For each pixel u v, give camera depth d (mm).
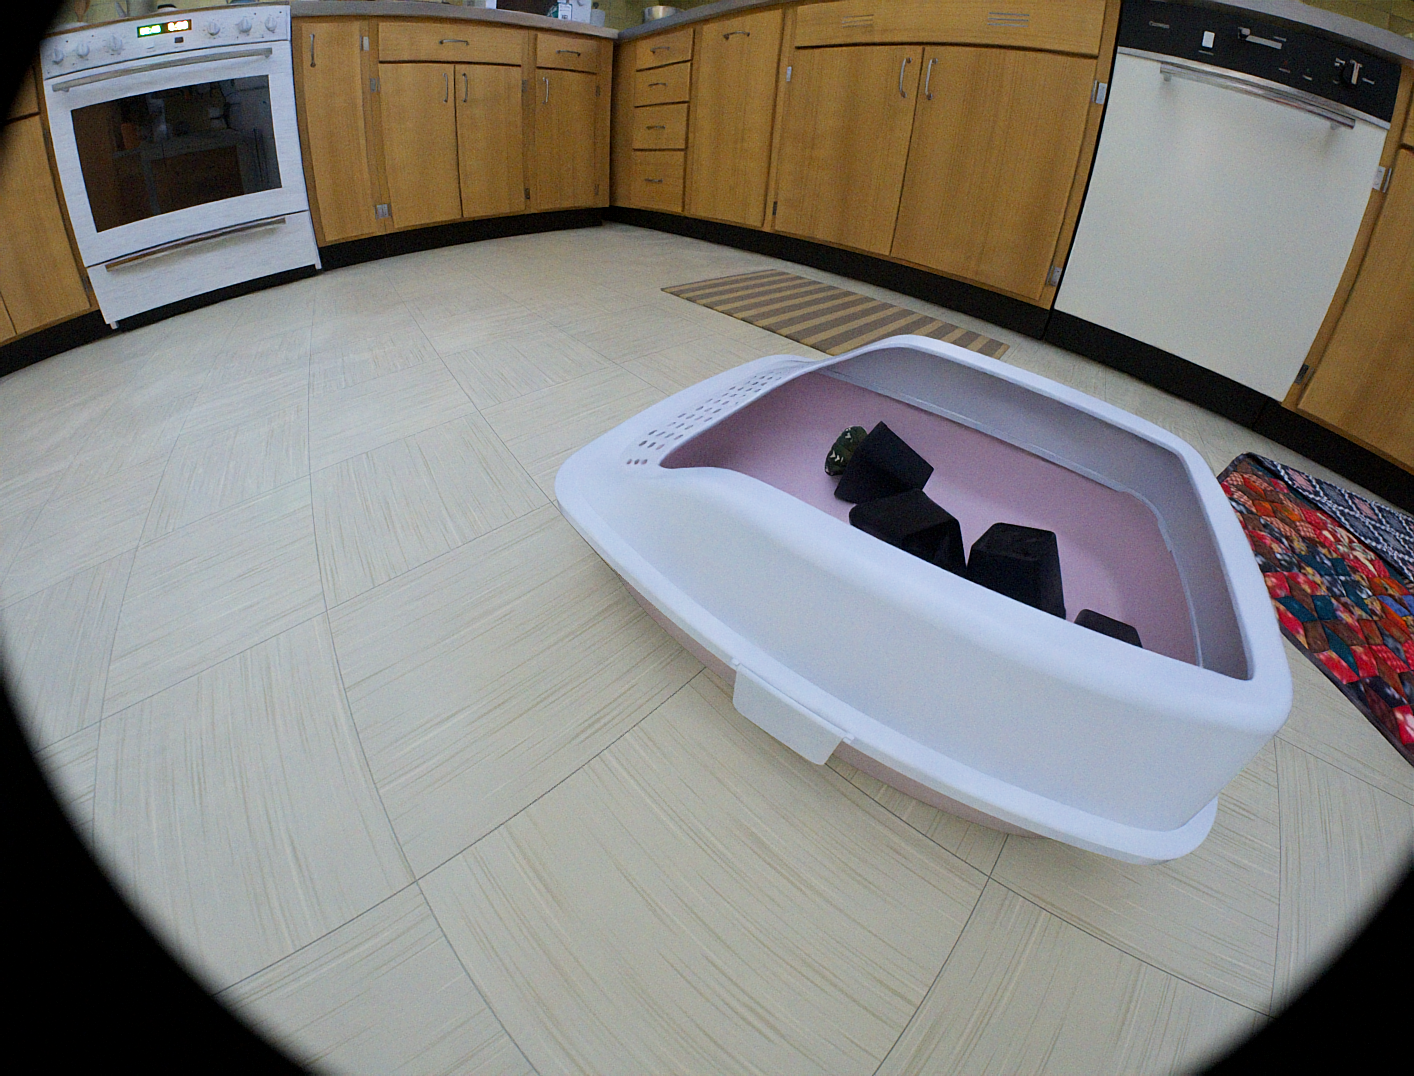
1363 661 217
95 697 108
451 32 1087
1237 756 93
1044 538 259
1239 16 445
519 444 483
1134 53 600
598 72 1581
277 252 968
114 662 136
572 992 106
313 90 859
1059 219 859
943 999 108
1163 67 547
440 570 317
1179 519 276
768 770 224
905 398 459
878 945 136
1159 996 78
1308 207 477
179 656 171
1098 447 347
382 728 198
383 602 277
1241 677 136
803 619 180
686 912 150
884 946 136
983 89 855
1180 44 532
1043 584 236
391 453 435
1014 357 914
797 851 182
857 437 434
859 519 330
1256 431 724
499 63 1270
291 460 390
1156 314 769
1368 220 403
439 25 1046
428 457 439
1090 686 118
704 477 211
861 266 1358
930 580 158
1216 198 606
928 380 437
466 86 1203
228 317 777
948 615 144
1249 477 545
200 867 79
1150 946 104
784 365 487
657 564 237
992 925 138
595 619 307
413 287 1011
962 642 141
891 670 160
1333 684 212
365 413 495
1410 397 399
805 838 189
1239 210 580
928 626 147
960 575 282
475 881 141
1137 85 628
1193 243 669
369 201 1157
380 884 122
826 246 1417
